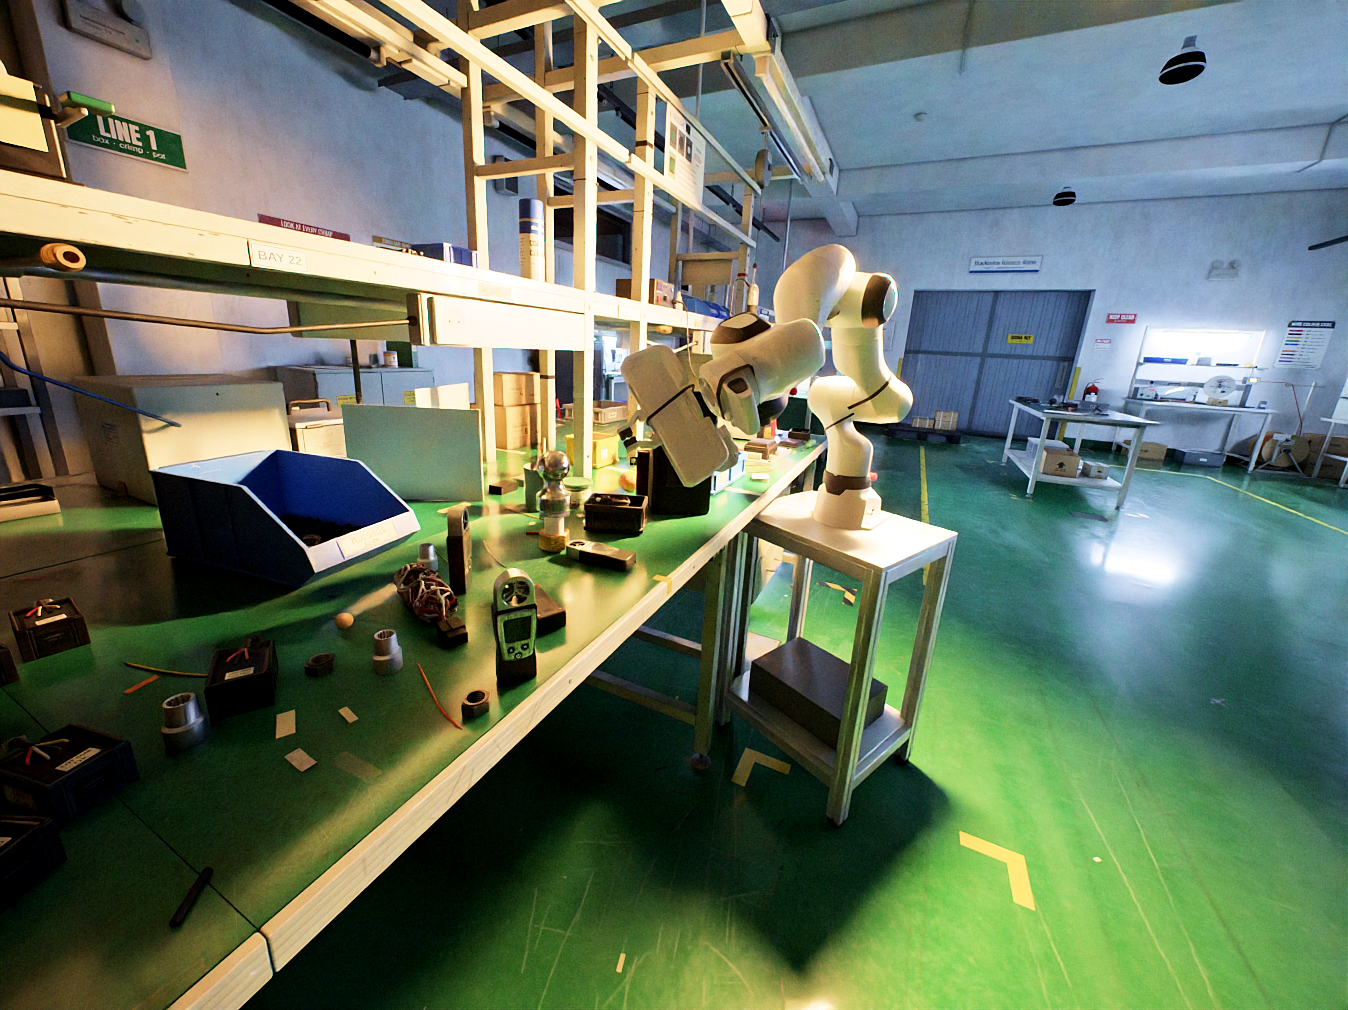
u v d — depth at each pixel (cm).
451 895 108.9
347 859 37.1
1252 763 157.9
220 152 298.2
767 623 224.6
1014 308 789.4
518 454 170.2
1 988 29.1
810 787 140.7
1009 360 805.3
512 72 95.3
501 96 162.5
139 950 31.1
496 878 112.8
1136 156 512.4
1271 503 487.1
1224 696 190.2
